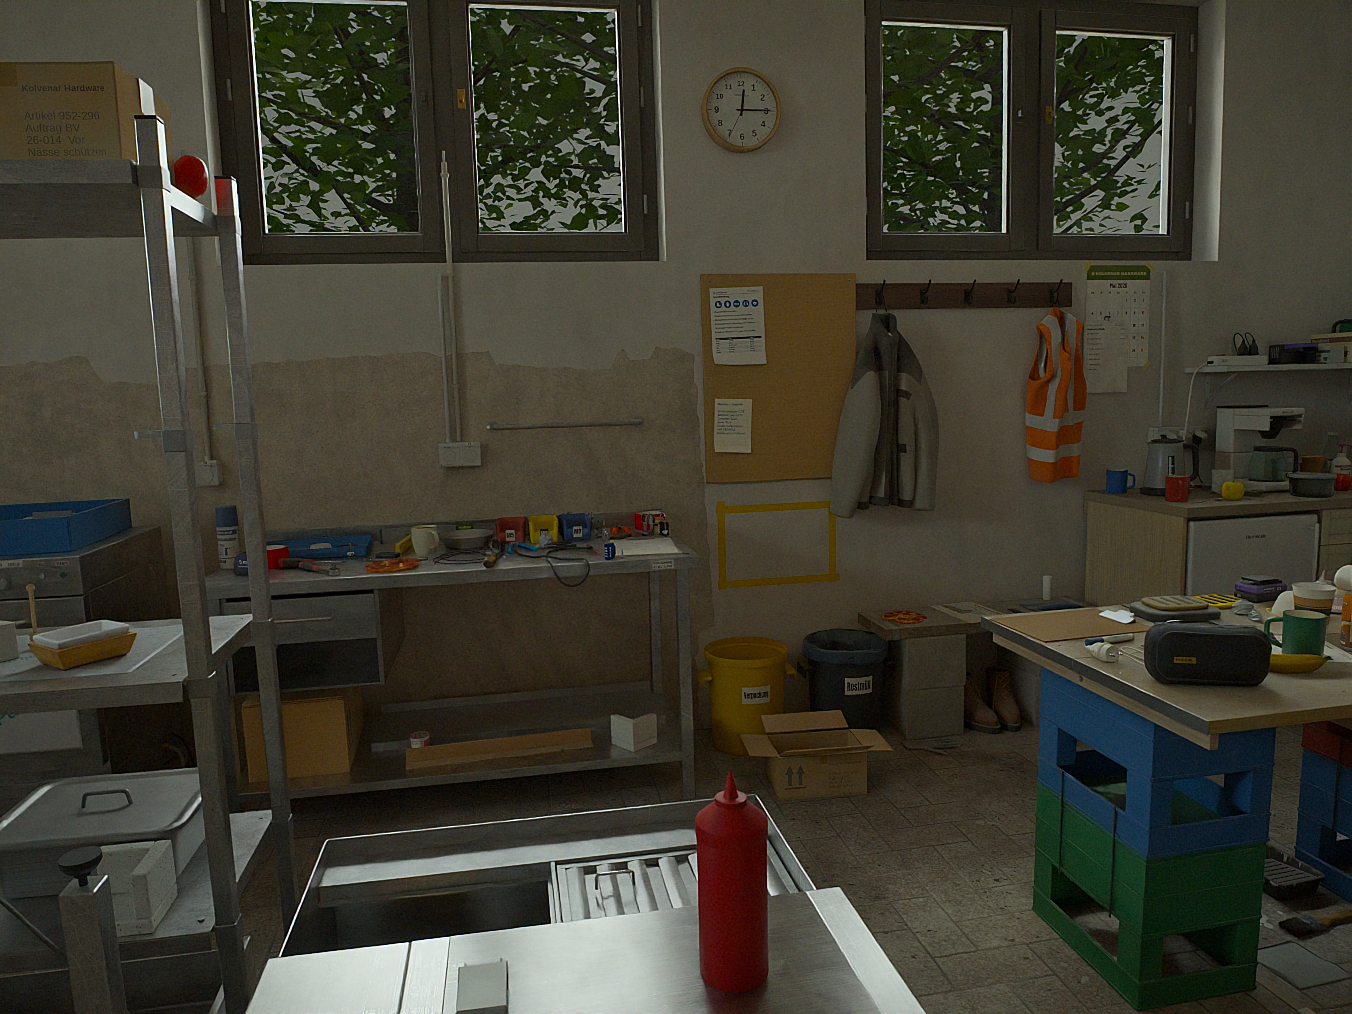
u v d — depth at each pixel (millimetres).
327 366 3196
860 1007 936
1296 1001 1896
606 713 3177
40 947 1314
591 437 3391
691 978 993
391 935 1790
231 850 1379
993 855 2561
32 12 2901
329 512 3258
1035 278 3628
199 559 1312
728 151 3353
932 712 3425
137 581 2803
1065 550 3800
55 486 3086
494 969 974
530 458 3360
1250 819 1880
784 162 3394
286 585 2572
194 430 3144
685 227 3359
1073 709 2076
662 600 3515
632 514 3415
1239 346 3722
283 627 2598
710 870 958
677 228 3355
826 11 3353
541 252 3424
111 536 2784
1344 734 2392
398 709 3259
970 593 3746
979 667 3795
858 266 3493
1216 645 1744
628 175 3429
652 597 3405
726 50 3307
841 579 3637
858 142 3434
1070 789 2101
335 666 2852
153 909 1351
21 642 1537
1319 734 2321
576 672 3490
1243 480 3628
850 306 3488
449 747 2878
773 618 3606
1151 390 3781
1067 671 2051
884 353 3421
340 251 3282
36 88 1252
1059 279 3647
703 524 3507
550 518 3260
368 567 2688
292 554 2901
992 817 2788
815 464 3541
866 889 2411
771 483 3537
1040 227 3746
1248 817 1875
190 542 1296
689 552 2836
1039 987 1988
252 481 1631
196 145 3037
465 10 3258
